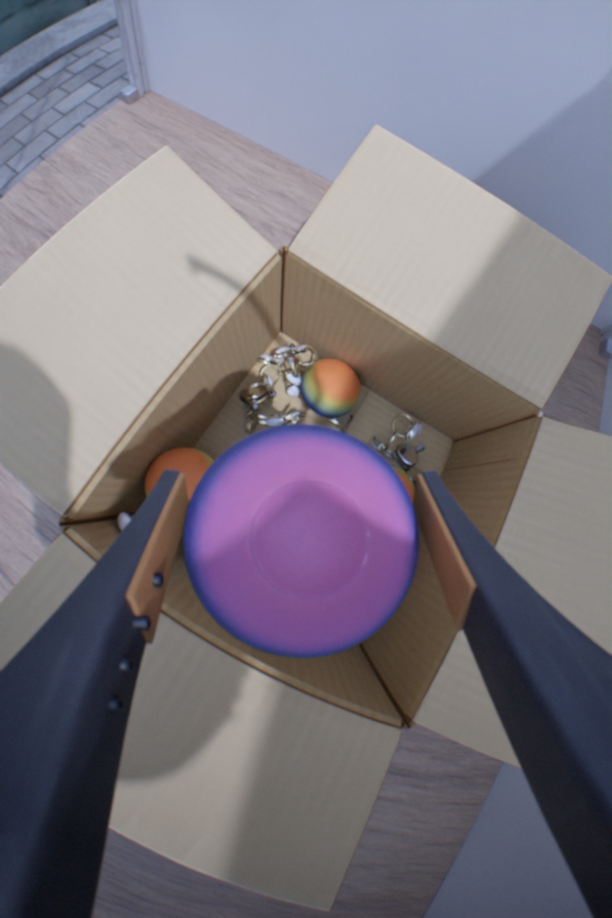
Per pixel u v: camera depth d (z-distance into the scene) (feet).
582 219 1.248
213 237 0.729
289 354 1.055
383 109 1.224
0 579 0.574
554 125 1.044
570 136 1.049
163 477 0.226
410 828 0.510
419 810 0.553
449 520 0.228
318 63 1.170
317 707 0.403
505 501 0.703
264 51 1.197
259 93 1.350
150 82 1.501
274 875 0.167
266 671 0.426
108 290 0.588
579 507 0.645
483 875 0.363
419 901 0.340
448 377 0.882
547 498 0.673
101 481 0.513
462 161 1.268
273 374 1.121
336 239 0.810
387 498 0.233
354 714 0.413
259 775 0.288
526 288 0.818
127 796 0.188
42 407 0.473
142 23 1.251
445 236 0.821
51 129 3.833
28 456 0.436
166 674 0.352
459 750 0.690
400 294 0.805
